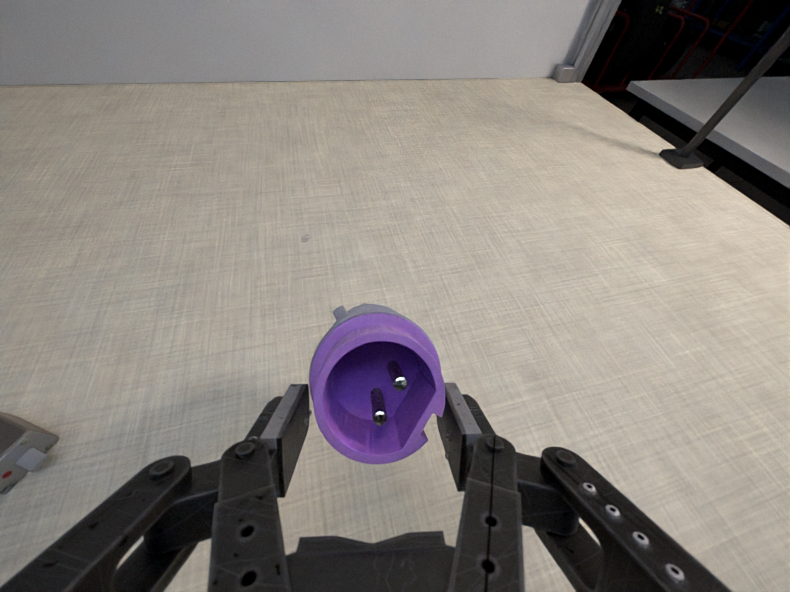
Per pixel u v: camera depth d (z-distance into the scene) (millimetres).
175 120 587
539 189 544
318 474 262
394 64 761
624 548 62
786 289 442
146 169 491
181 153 524
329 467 266
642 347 364
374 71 762
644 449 295
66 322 326
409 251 428
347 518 246
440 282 399
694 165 627
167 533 75
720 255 476
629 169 611
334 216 459
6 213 412
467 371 329
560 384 328
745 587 240
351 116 652
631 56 2418
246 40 654
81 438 264
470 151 604
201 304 352
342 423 116
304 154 552
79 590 54
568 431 300
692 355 363
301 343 333
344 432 111
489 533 59
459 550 56
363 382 133
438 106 715
